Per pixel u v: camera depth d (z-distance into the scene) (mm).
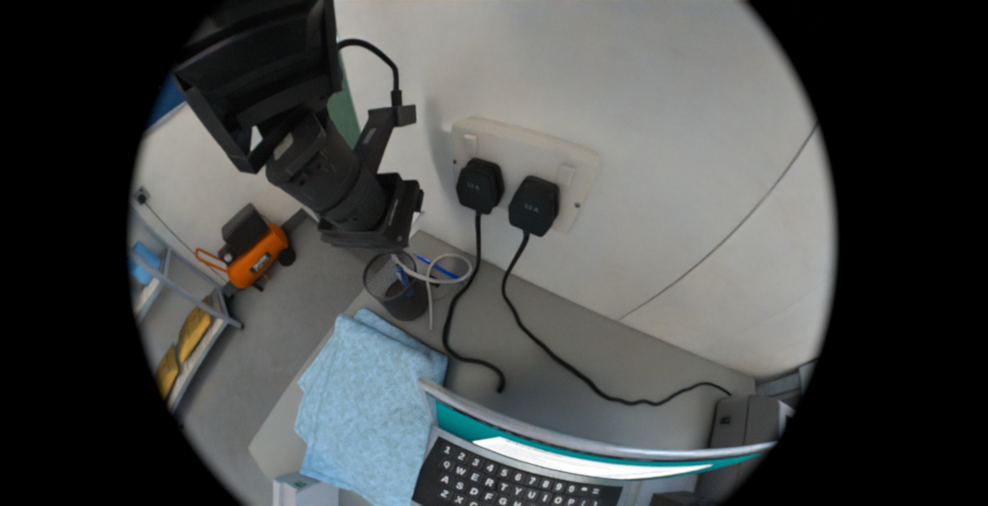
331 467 132
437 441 190
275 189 1097
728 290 155
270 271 1092
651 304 254
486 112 194
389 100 236
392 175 175
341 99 487
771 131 51
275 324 862
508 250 346
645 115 120
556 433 67
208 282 677
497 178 190
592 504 118
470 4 114
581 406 231
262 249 919
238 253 759
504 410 234
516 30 121
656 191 156
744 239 114
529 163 172
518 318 320
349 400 198
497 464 172
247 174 842
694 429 162
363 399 203
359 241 171
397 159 320
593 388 244
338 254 1246
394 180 183
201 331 491
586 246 253
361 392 209
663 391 225
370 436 172
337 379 213
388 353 244
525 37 123
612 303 302
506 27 121
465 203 215
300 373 226
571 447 62
